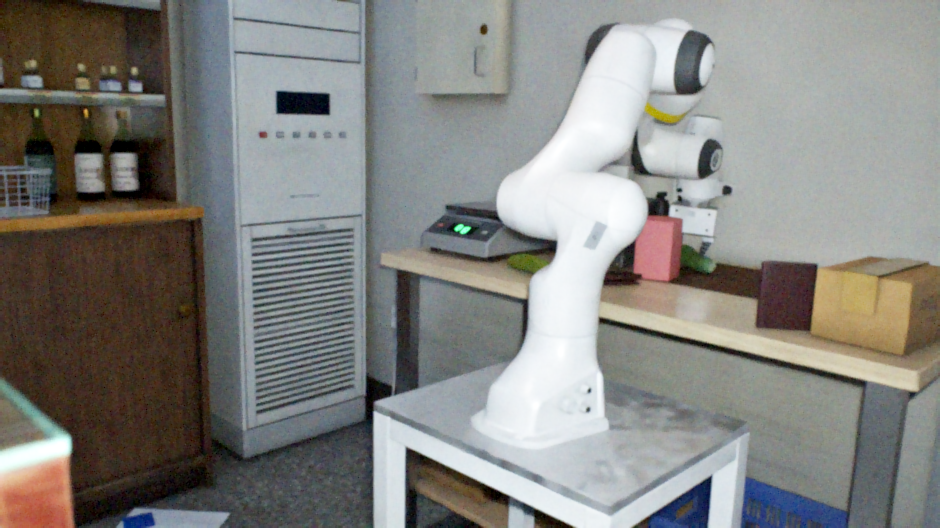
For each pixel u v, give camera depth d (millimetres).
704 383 1922
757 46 1728
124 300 2078
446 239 1825
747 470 1867
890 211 1574
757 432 1837
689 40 1214
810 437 1747
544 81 2168
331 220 2614
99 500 2120
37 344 1939
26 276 1897
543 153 1166
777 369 1783
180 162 2548
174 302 2180
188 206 2167
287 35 2400
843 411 1688
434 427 1156
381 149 2720
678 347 1963
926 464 1582
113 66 2123
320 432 2715
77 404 2031
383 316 2825
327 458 2543
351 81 2584
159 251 2127
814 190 1676
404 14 2551
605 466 1039
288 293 2613
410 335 1863
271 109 2388
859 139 1600
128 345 2105
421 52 2406
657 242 1582
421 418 1189
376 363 2890
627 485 986
